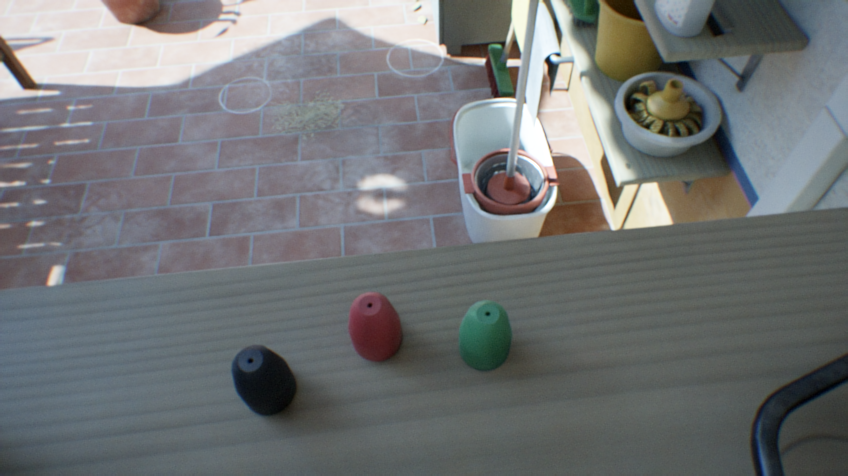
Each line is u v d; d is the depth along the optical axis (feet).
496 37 7.394
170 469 0.833
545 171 5.365
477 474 0.821
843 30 2.755
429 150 6.676
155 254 5.967
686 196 4.436
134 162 6.665
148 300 0.984
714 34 3.003
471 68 7.431
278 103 7.150
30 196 6.420
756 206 3.319
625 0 4.258
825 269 0.991
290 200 6.317
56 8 8.308
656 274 0.992
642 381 0.890
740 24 3.058
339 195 6.341
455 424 0.860
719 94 3.855
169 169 6.596
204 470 0.831
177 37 7.894
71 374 0.914
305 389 0.893
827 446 0.832
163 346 0.937
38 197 6.410
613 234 1.039
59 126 7.007
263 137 6.840
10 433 0.865
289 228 6.113
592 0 4.452
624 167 3.823
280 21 8.041
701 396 0.875
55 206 6.336
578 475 0.817
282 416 0.871
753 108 3.504
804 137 2.873
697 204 4.282
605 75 4.313
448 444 0.844
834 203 2.921
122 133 6.922
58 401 0.891
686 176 3.798
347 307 0.970
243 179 6.493
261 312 0.968
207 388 0.897
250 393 0.813
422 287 0.988
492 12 7.092
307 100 7.169
